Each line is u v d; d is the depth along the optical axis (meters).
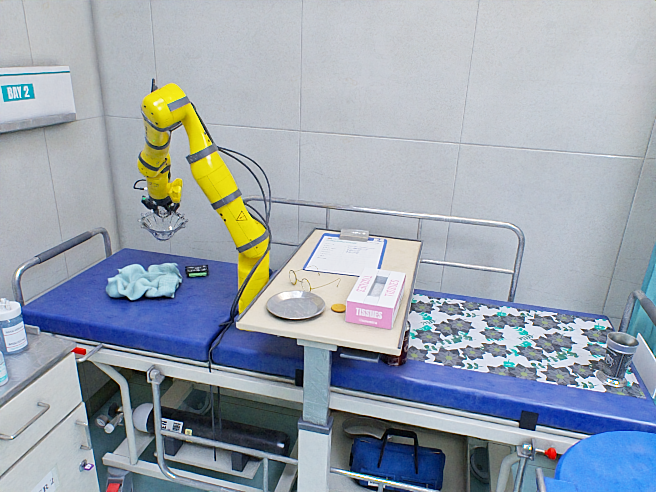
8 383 1.226
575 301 1.914
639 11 1.551
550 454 1.244
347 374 1.374
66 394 1.393
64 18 1.857
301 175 2.008
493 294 1.984
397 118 1.840
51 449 1.357
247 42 1.877
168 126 1.291
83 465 1.491
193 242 2.243
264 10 1.822
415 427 1.982
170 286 1.722
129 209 2.266
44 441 1.327
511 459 1.369
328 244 1.714
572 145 1.728
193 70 1.966
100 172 2.155
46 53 1.797
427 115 1.810
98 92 2.082
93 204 2.137
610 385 1.335
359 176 1.951
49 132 1.855
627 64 1.607
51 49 1.817
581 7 1.584
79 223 2.069
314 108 1.902
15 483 1.247
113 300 1.675
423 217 1.787
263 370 1.441
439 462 1.634
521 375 1.367
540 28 1.631
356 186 1.968
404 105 1.818
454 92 1.762
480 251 1.937
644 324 1.713
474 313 1.682
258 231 1.404
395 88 1.805
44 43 1.783
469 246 1.940
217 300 1.702
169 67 1.986
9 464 1.226
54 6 1.806
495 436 1.302
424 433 1.962
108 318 1.567
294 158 1.990
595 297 1.890
